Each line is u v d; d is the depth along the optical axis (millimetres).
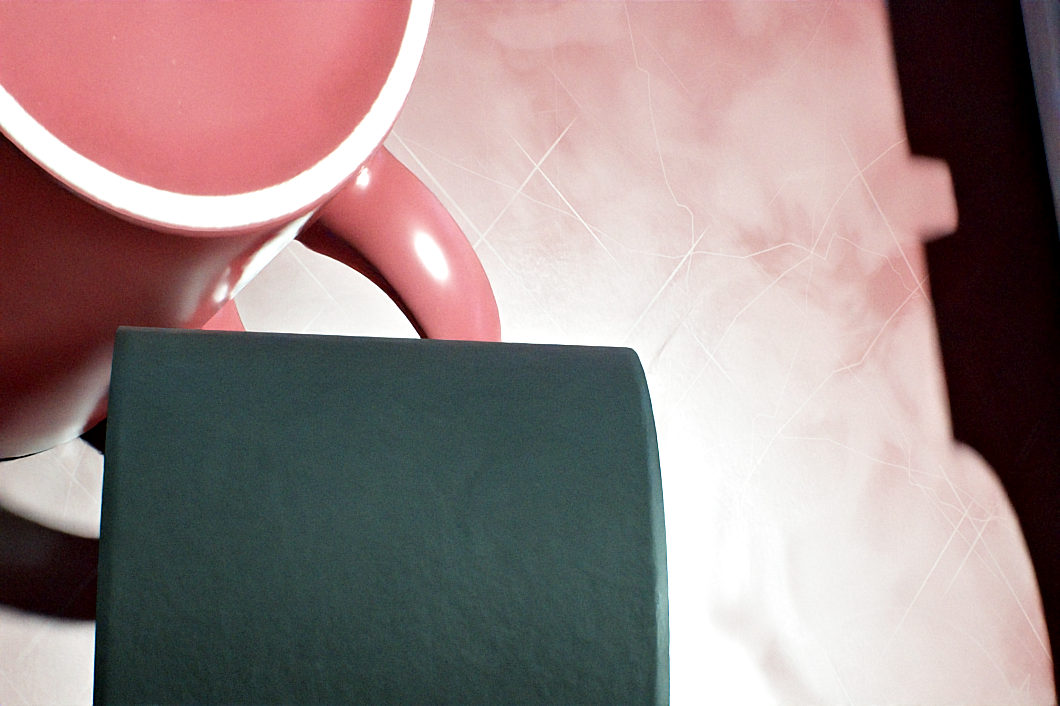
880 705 434
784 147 452
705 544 419
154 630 68
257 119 277
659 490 71
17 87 259
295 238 299
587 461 71
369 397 72
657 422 419
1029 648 458
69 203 262
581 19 431
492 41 418
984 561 457
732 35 451
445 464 71
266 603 69
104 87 267
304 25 284
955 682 445
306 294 384
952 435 460
